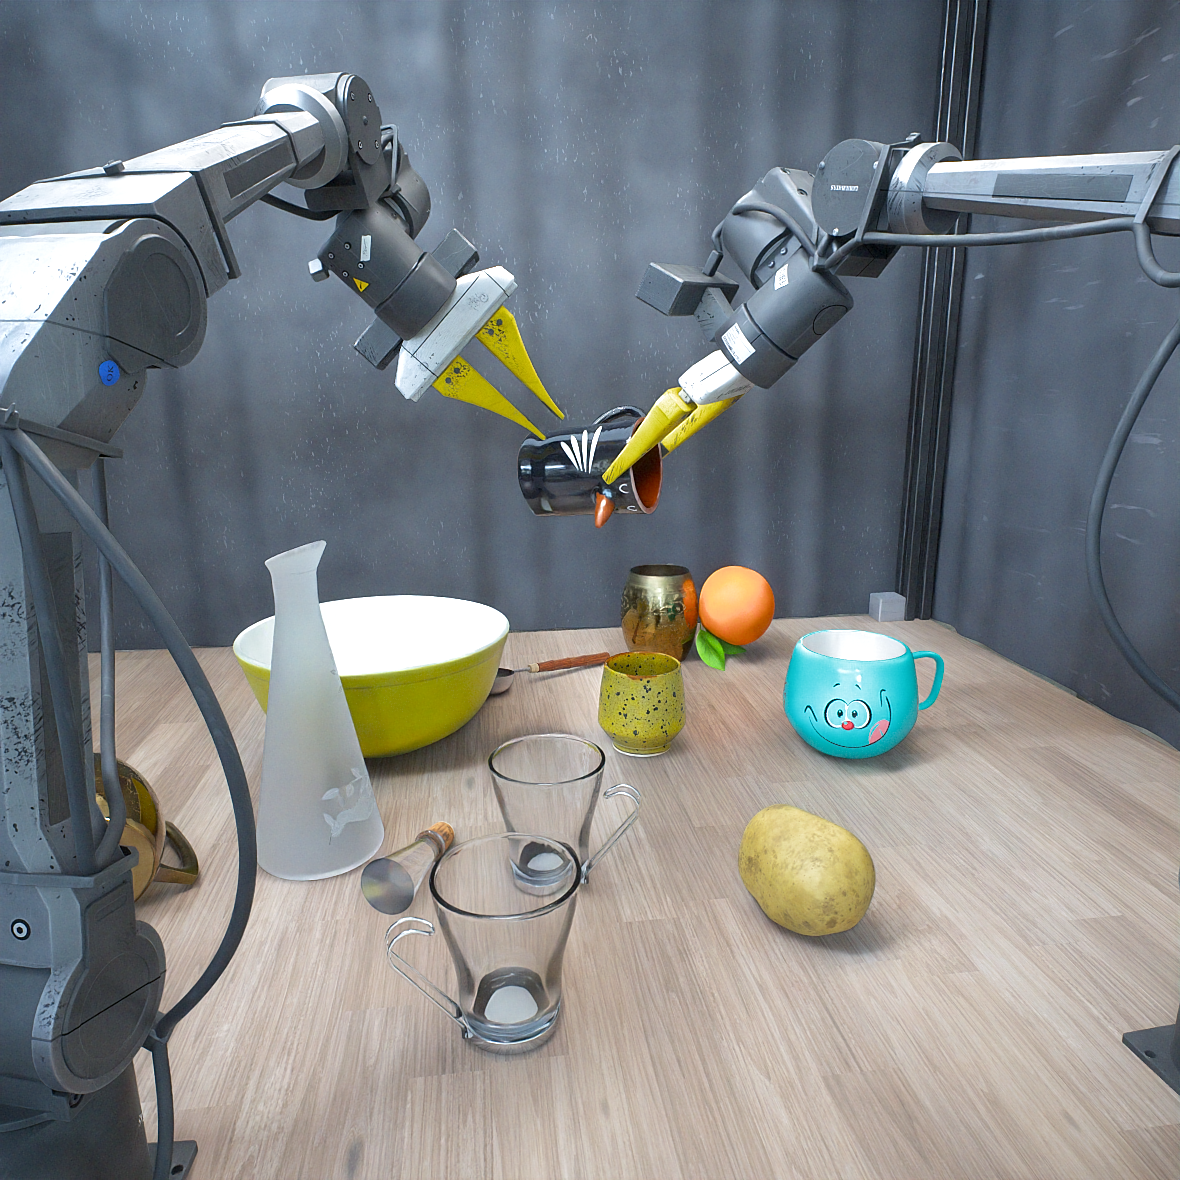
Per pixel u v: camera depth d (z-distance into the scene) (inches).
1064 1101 17.08
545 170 43.25
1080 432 37.60
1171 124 31.71
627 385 46.41
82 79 39.63
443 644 38.02
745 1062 18.14
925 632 47.68
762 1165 15.78
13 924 12.41
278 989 20.50
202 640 46.92
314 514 45.97
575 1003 19.91
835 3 42.78
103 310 12.52
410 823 28.03
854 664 30.23
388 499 46.09
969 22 42.50
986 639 45.18
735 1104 17.11
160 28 39.55
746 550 49.57
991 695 38.35
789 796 29.48
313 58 40.50
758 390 47.18
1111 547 35.70
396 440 45.46
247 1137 16.51
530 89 42.25
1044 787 29.87
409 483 46.21
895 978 20.59
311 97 19.82
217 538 45.37
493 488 46.95
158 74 39.95
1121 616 35.21
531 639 47.36
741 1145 16.20
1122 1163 15.73
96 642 46.05
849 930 22.38
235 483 45.03
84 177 14.81
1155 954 21.31
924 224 20.09
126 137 40.57
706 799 29.35
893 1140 16.26
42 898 12.27
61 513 12.64
